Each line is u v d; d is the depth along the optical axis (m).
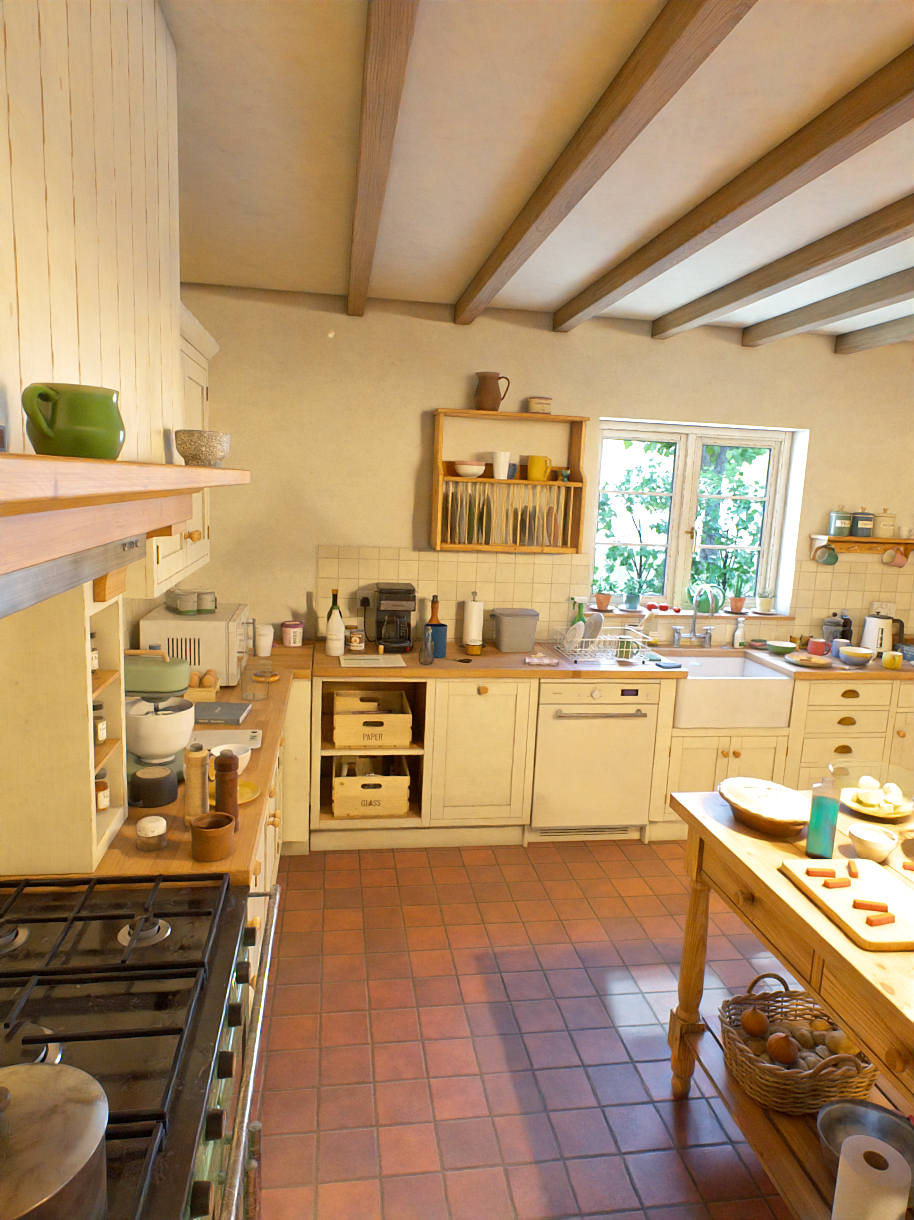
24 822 1.605
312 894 3.328
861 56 1.561
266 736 2.546
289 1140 2.096
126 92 1.271
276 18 1.520
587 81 1.703
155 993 1.326
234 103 1.879
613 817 3.861
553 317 3.980
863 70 1.611
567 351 4.028
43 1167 0.785
